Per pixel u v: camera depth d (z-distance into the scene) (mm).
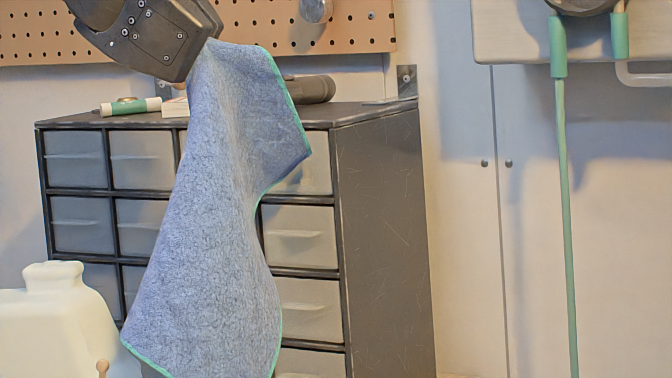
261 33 1567
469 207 1486
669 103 1346
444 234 1508
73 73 1765
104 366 1260
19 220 1863
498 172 1460
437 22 1470
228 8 1587
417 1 1479
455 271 1509
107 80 1736
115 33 1219
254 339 1214
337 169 1339
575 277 1432
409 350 1458
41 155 1553
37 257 1856
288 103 1262
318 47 1529
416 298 1467
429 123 1496
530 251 1455
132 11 1209
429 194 1510
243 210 1212
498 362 1498
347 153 1351
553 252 1441
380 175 1402
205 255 1185
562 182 1286
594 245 1414
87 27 1234
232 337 1197
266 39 1565
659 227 1373
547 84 1413
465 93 1466
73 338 1332
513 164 1449
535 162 1435
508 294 1478
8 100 1837
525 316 1471
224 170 1200
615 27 1230
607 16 1260
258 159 1298
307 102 1473
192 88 1226
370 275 1391
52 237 1570
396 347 1436
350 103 1483
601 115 1387
